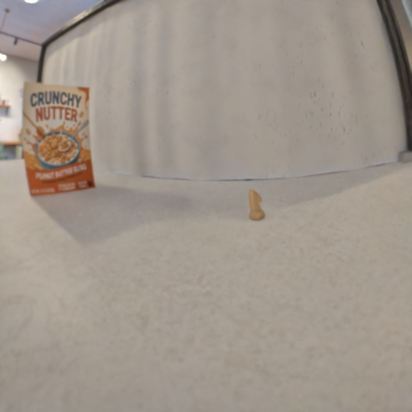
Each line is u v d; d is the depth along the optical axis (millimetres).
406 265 108
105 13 732
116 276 125
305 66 521
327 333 66
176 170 563
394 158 432
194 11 615
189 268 162
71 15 2224
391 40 460
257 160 516
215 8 606
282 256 179
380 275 111
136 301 97
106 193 387
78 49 754
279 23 549
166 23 640
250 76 550
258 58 550
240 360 50
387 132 447
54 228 175
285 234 226
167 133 582
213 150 541
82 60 737
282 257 177
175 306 102
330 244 185
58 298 58
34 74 3172
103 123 646
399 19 2063
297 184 426
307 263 159
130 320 72
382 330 51
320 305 97
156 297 109
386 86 462
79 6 2105
